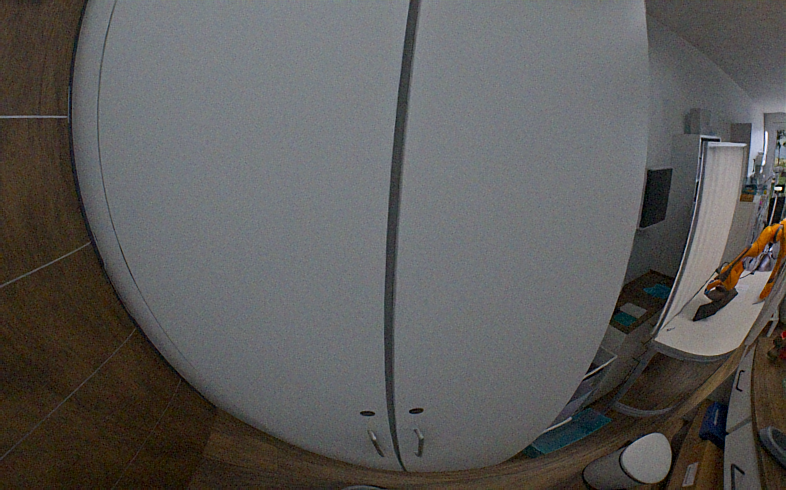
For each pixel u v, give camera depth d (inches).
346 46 11.96
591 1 17.83
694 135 56.20
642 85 19.70
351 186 11.78
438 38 13.56
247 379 7.68
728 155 42.76
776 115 146.11
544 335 15.51
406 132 12.85
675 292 31.52
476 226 13.87
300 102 11.15
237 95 10.09
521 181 14.96
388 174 12.41
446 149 13.47
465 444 12.63
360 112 12.09
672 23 61.68
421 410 11.77
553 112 15.95
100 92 5.75
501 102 14.67
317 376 9.92
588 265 16.97
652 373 38.36
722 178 41.52
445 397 12.57
